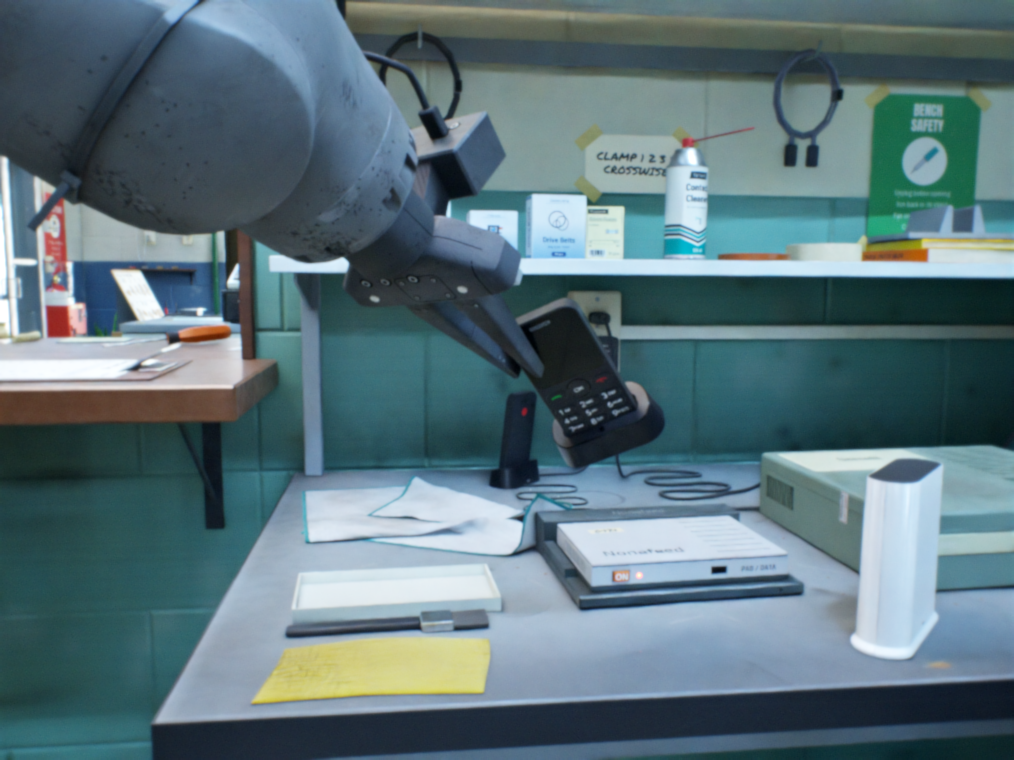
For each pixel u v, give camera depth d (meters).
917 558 0.633
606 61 1.174
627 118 1.214
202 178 0.325
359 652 0.629
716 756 1.355
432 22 1.167
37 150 0.304
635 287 1.246
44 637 1.208
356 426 1.223
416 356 1.220
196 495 1.209
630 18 1.197
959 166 1.278
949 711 0.596
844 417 1.310
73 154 0.305
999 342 1.324
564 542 0.810
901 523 0.618
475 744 0.557
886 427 1.320
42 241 6.304
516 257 0.485
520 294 1.227
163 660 1.232
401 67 0.485
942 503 0.777
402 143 0.422
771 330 1.261
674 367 1.267
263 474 1.217
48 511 1.187
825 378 1.298
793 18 1.199
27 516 1.185
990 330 1.302
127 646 1.224
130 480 1.195
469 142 0.497
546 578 0.791
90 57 0.283
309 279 1.140
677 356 1.266
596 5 1.148
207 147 0.316
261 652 0.631
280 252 0.436
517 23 1.180
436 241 0.472
